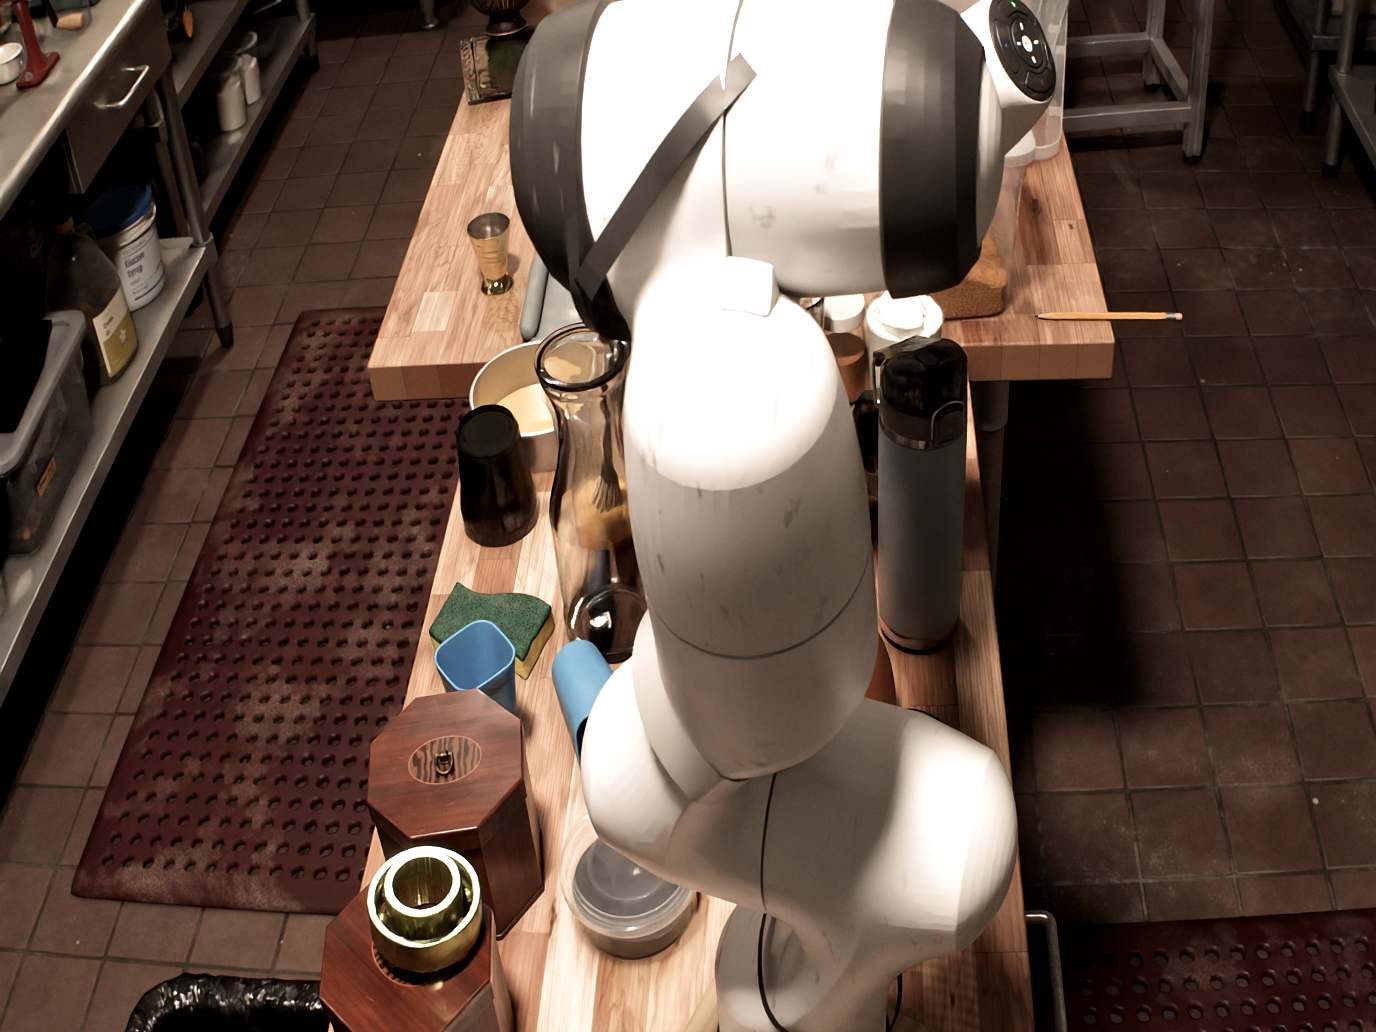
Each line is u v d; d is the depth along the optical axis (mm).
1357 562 2705
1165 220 3556
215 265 3418
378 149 4144
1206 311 3288
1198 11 3506
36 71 2684
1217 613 2655
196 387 3430
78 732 2696
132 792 2575
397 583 2884
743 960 879
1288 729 2454
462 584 1468
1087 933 2217
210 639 2833
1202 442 2981
